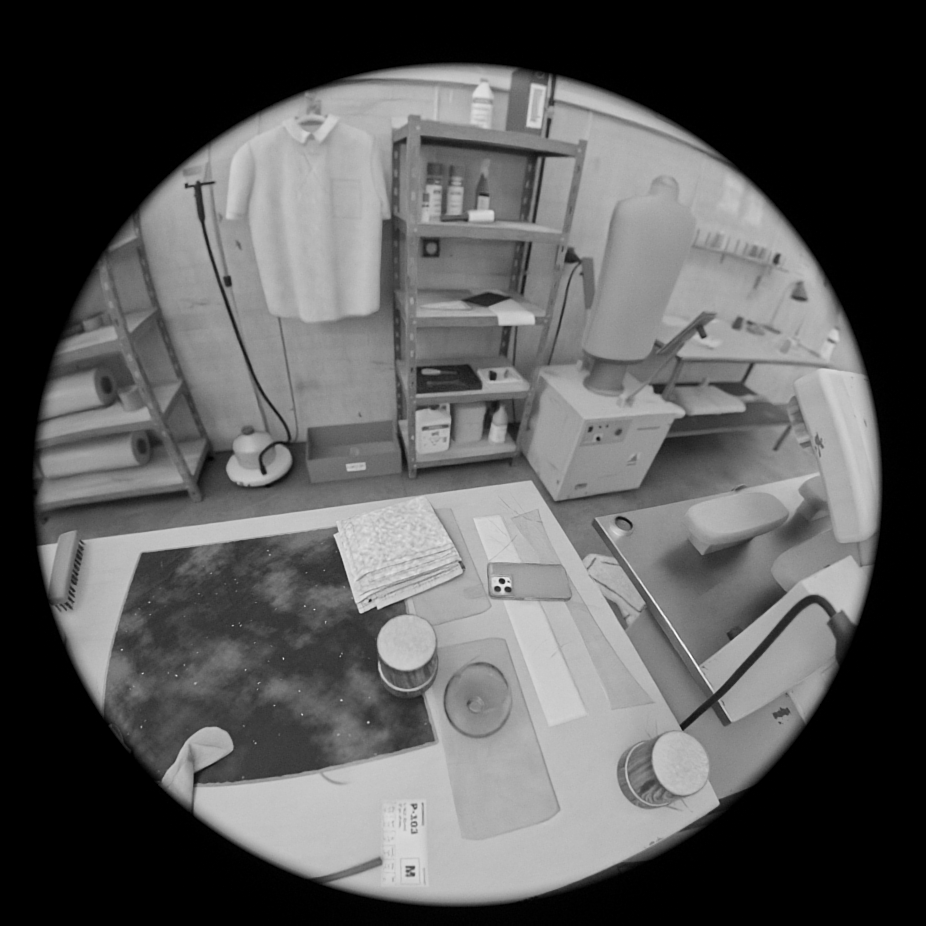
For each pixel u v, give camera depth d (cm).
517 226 142.8
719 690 47.4
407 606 61.9
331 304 150.7
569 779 44.2
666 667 86.0
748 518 70.0
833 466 41.6
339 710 48.8
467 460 211.3
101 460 164.9
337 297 151.1
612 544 75.6
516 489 86.3
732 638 52.0
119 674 47.4
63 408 140.7
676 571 70.7
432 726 48.4
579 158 122.2
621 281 144.6
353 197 128.4
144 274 139.8
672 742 39.8
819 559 62.5
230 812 37.3
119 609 55.4
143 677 48.0
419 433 198.7
